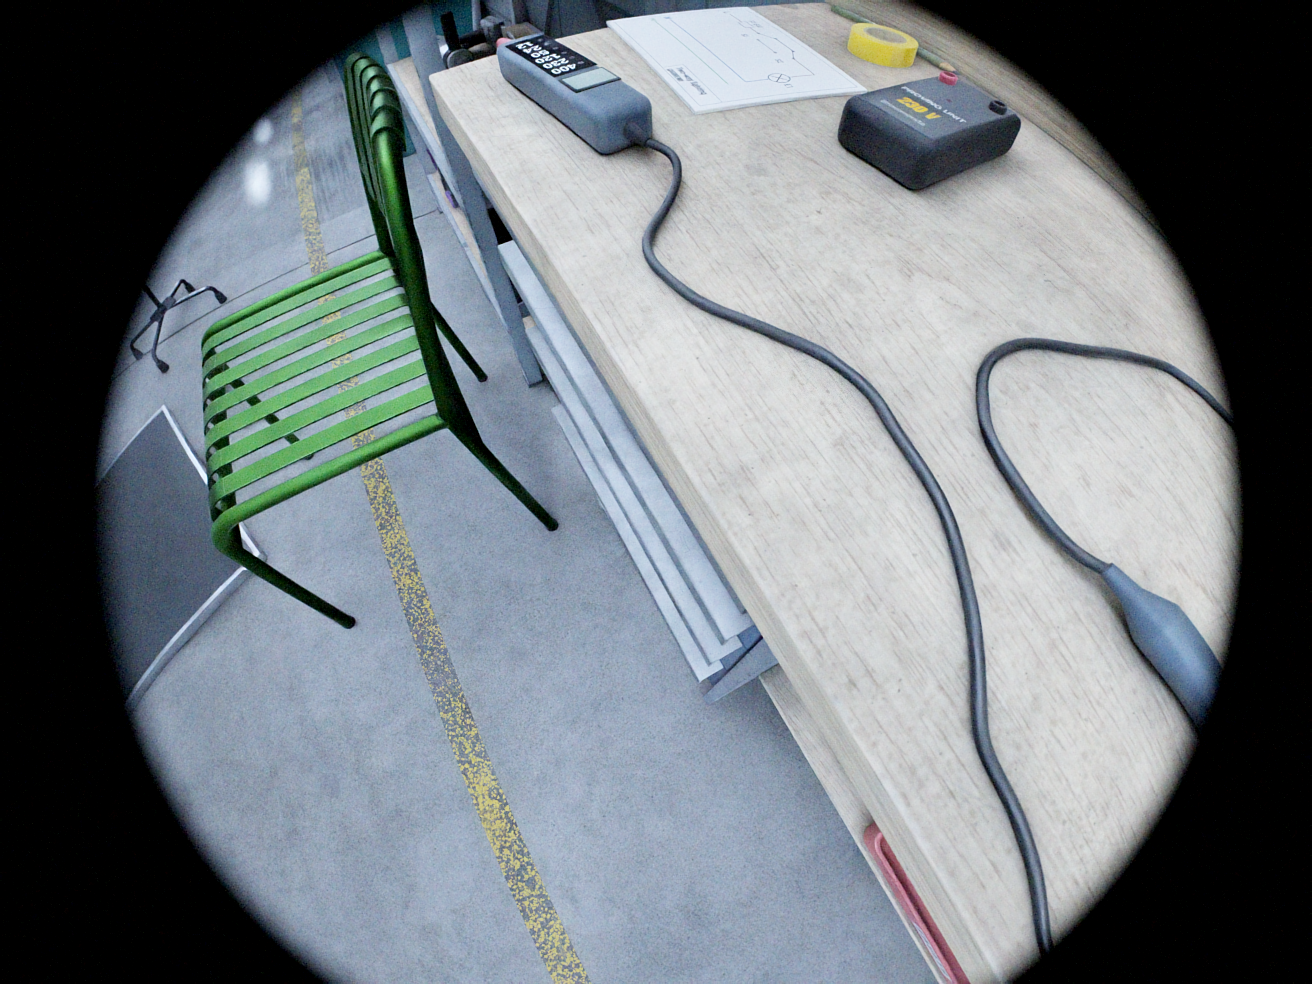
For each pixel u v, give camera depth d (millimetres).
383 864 846
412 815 883
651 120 296
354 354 1327
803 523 200
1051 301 255
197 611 1000
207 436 698
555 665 1000
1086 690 173
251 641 1008
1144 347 245
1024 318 249
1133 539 198
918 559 194
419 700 969
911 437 217
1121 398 229
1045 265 268
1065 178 313
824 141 313
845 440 216
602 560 1089
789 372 231
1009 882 148
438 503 1143
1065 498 206
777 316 245
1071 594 188
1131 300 260
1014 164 314
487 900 828
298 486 662
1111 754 163
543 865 855
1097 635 181
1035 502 194
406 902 820
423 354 599
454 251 1492
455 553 1094
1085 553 182
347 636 1018
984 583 190
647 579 639
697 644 460
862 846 699
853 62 372
